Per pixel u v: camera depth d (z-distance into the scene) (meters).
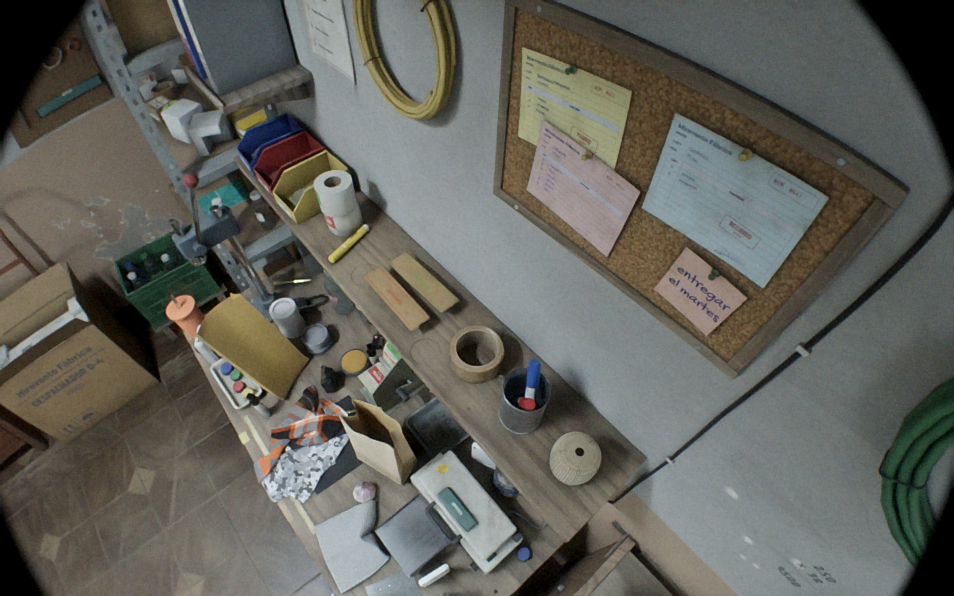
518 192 0.595
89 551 1.715
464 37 0.516
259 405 1.202
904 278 0.287
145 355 2.208
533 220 0.598
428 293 0.876
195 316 1.285
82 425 1.985
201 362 1.367
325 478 1.174
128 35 0.882
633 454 0.730
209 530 1.808
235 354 1.114
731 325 0.438
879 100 0.241
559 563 1.678
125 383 2.031
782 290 0.371
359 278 0.933
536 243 0.642
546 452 0.731
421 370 0.813
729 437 0.542
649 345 0.571
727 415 0.524
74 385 1.825
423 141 0.730
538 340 0.803
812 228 0.321
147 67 0.926
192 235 1.099
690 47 0.325
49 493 1.841
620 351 0.628
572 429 0.753
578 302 0.642
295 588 1.698
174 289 2.161
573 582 1.021
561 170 0.502
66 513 1.797
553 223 0.574
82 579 1.643
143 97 1.456
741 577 0.691
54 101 1.463
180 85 1.517
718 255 0.401
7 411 1.756
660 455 0.694
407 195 0.899
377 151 0.893
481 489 1.055
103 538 1.754
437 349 0.838
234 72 0.860
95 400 1.959
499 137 0.556
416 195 0.866
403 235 1.005
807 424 0.432
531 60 0.446
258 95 0.880
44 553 1.678
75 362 1.763
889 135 0.247
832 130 0.278
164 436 2.036
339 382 1.337
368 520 1.086
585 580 0.910
